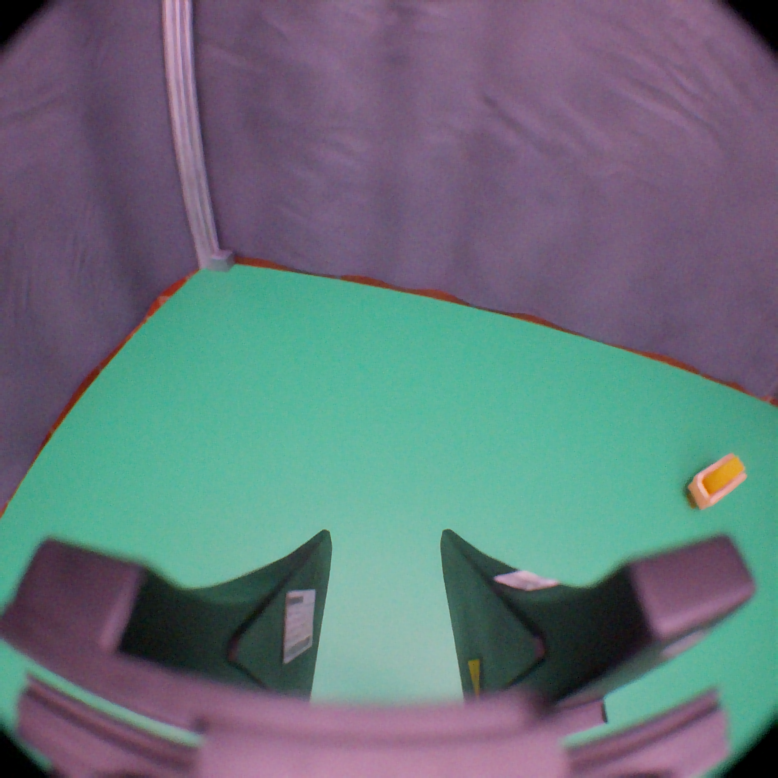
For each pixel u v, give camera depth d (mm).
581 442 395
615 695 213
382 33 312
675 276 407
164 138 409
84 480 324
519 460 378
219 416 396
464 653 96
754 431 411
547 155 365
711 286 399
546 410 424
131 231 436
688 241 365
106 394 404
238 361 451
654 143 300
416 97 360
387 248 531
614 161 341
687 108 248
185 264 567
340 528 324
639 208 364
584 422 414
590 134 334
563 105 315
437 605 281
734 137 243
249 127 440
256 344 472
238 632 53
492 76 321
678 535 313
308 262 573
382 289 562
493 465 373
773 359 409
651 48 220
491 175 408
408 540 319
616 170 347
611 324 489
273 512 329
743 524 311
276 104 398
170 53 315
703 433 407
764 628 216
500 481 361
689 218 344
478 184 426
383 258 547
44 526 279
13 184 222
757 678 177
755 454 382
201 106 419
